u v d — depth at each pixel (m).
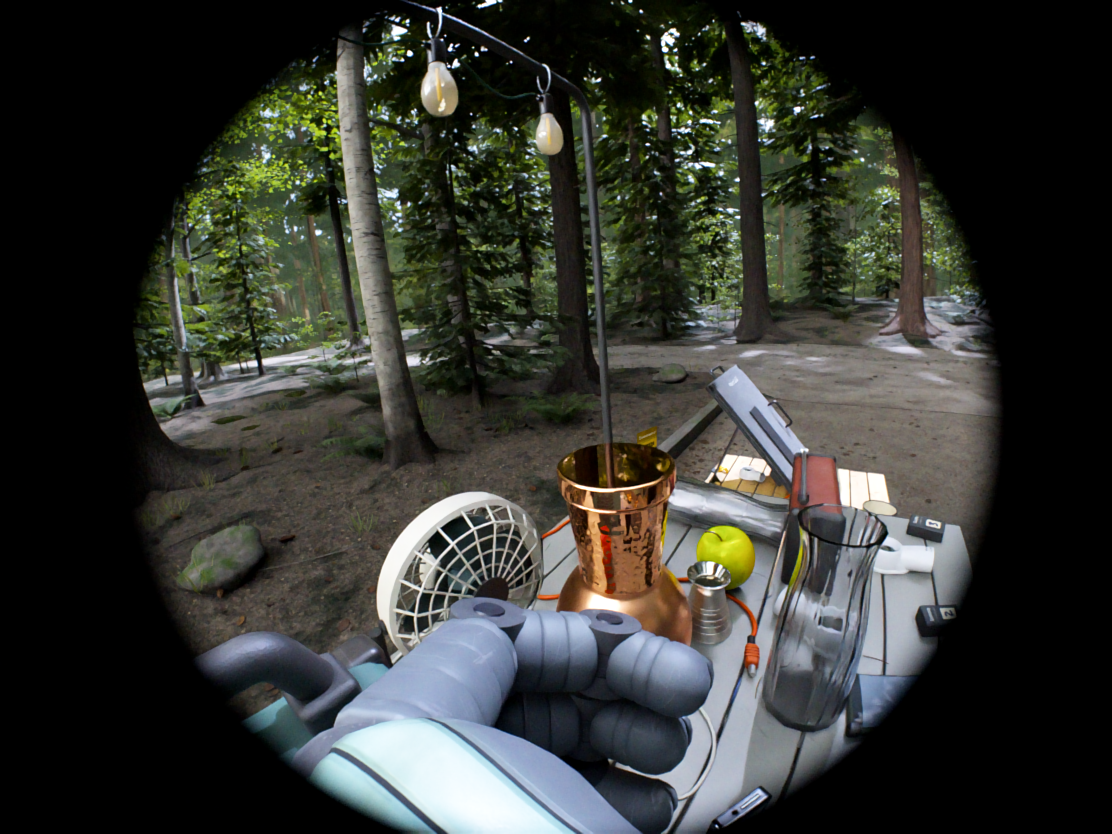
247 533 1.753
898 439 2.616
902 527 0.567
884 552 0.477
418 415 2.834
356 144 2.275
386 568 0.306
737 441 2.937
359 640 0.200
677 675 0.083
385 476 2.651
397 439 2.725
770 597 0.477
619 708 0.096
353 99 2.200
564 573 0.572
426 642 0.075
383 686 0.055
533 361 4.318
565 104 4.342
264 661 0.131
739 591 0.495
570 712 0.096
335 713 0.148
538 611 0.102
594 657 0.091
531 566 0.371
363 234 2.414
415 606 0.308
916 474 2.089
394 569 0.298
